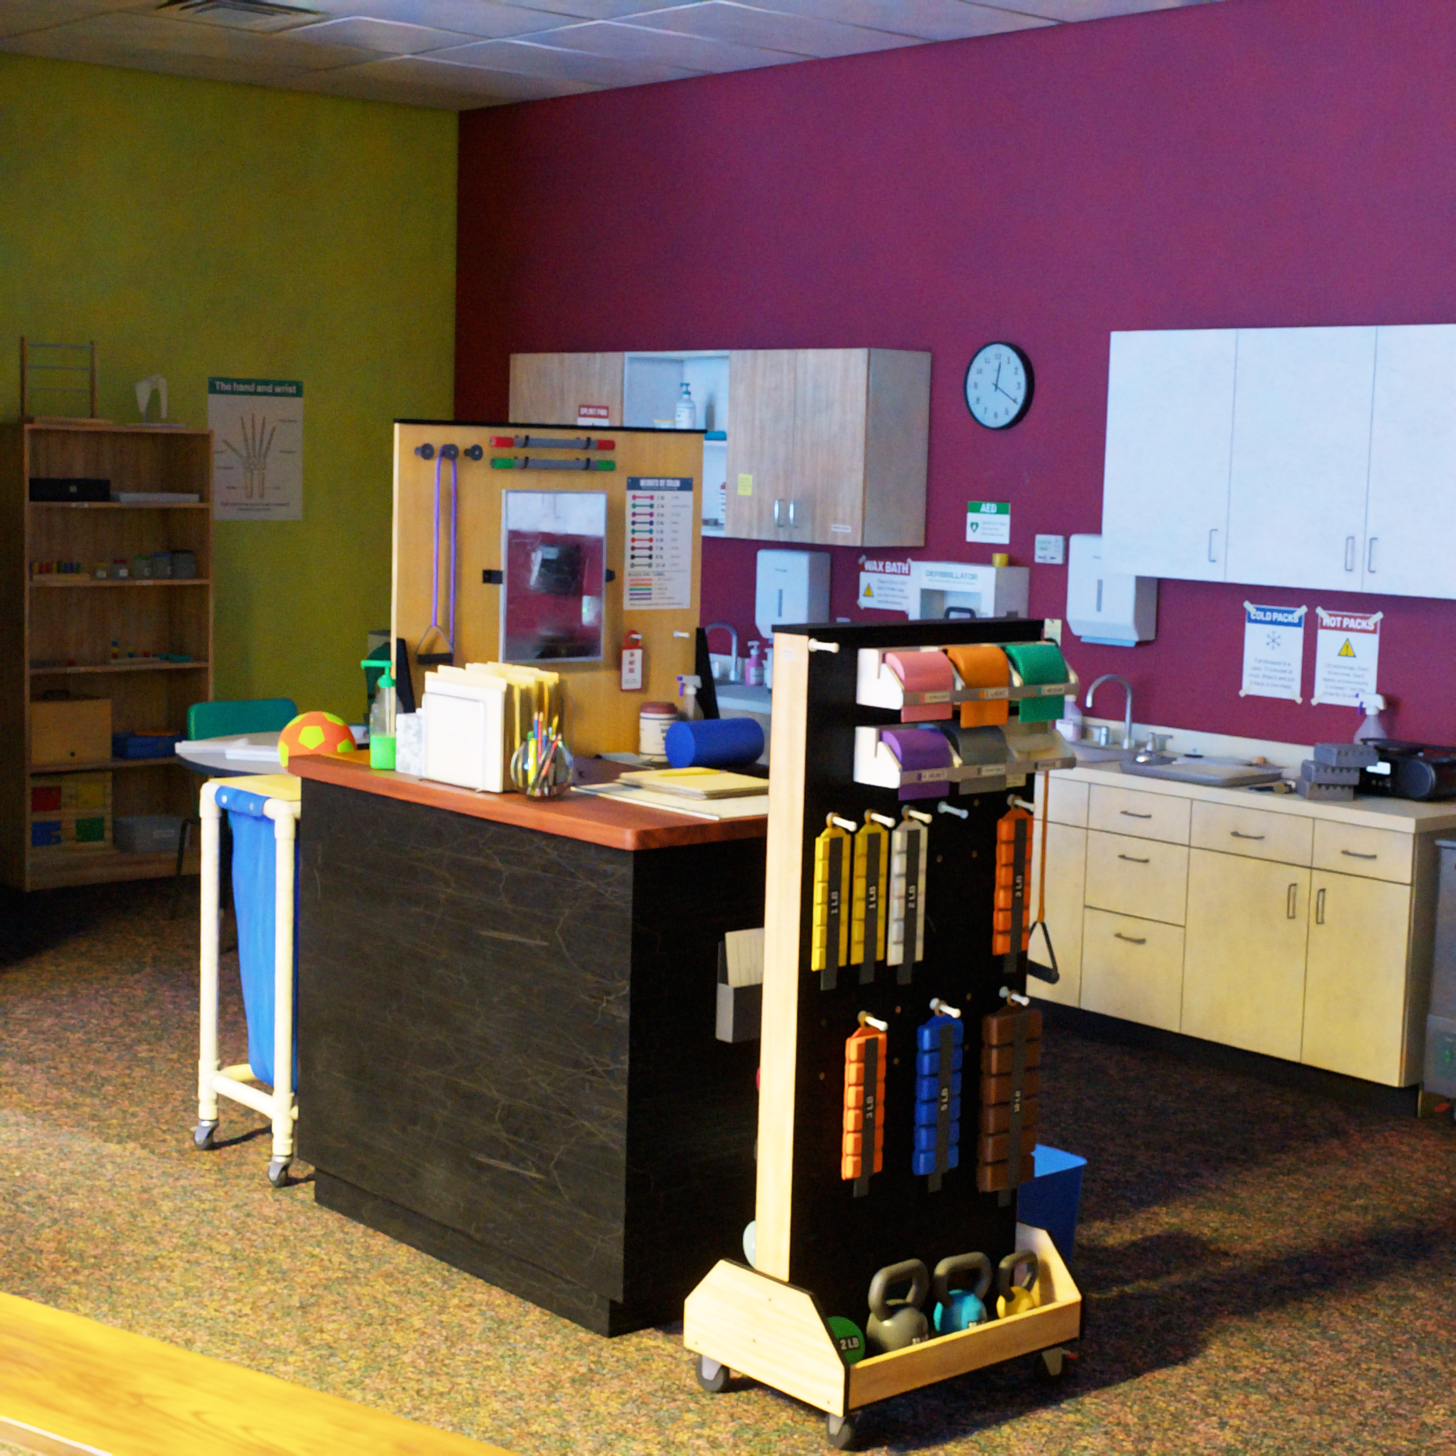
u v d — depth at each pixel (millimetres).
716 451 9915
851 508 8892
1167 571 7817
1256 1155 6569
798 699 4469
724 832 5018
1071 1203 5383
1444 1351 5153
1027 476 8682
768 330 9661
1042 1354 4859
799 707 4468
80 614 10188
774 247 9611
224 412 10538
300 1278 5399
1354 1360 5087
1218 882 7358
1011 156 8662
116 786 10374
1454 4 7317
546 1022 5152
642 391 9915
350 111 10789
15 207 9843
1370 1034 6981
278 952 5958
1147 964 7579
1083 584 8344
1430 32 7382
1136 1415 4761
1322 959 7091
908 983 4704
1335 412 7313
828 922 4525
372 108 10859
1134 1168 6417
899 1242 4761
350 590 11038
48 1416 1511
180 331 10367
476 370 11148
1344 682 7728
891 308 9146
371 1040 5667
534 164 10744
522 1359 4961
